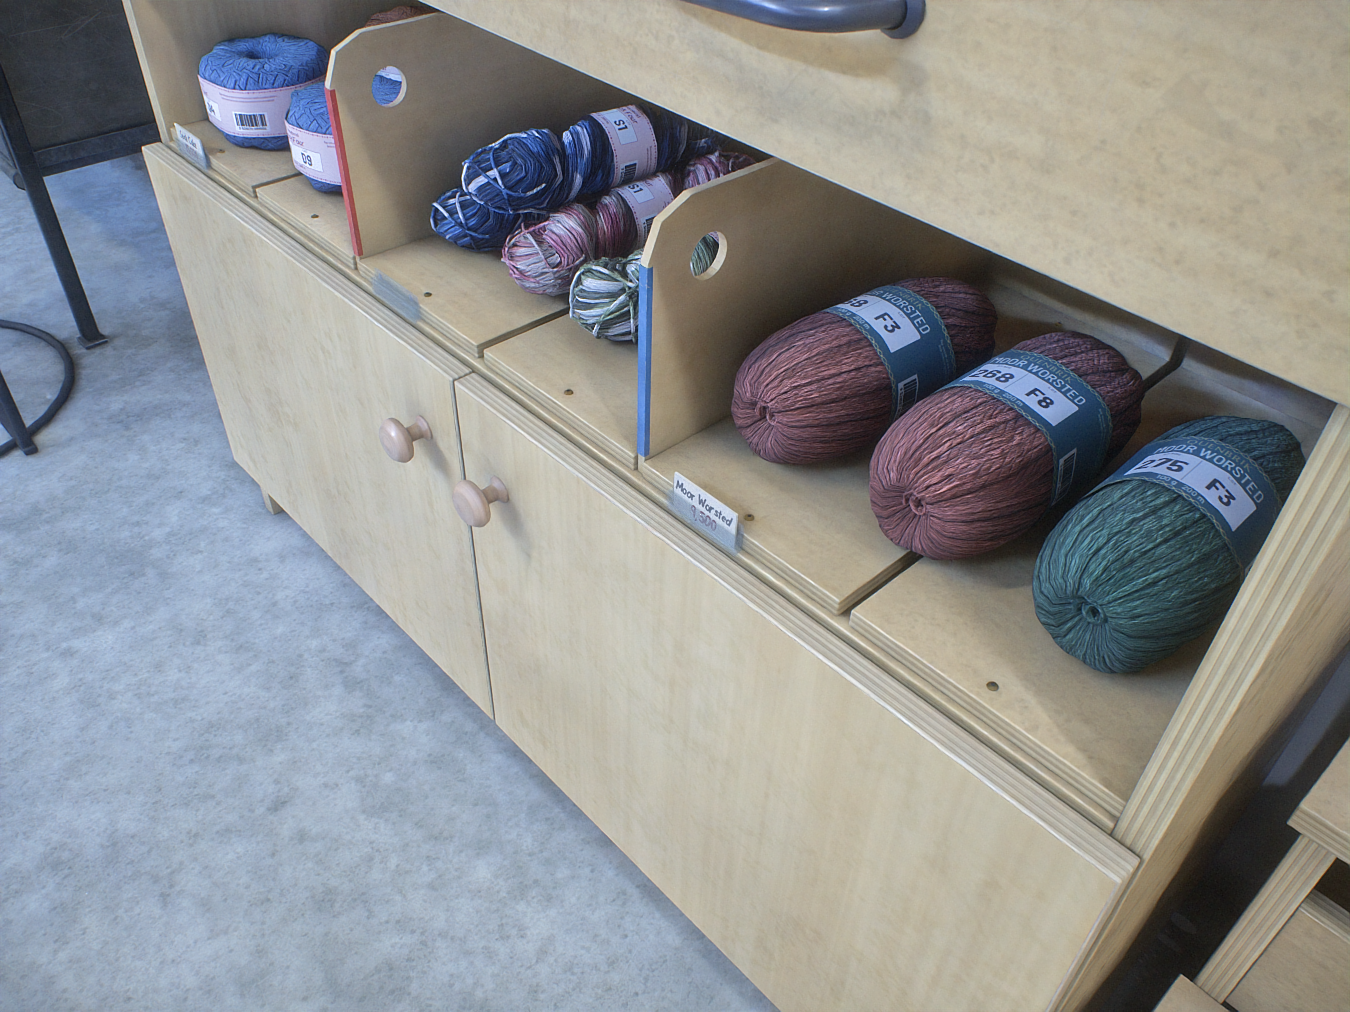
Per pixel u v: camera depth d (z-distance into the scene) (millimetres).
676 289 587
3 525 1266
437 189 835
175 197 987
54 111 1399
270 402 1044
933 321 634
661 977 886
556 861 962
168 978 872
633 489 649
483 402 712
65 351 1522
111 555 1234
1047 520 616
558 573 738
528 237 754
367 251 819
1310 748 827
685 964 895
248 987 869
